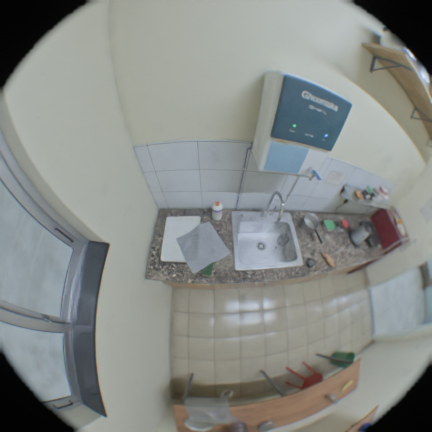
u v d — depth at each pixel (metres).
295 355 1.129
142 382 0.469
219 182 0.983
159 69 0.373
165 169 0.870
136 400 0.304
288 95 0.340
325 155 0.542
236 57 0.351
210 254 1.001
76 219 0.372
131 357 0.499
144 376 0.526
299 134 0.464
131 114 0.539
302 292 1.605
